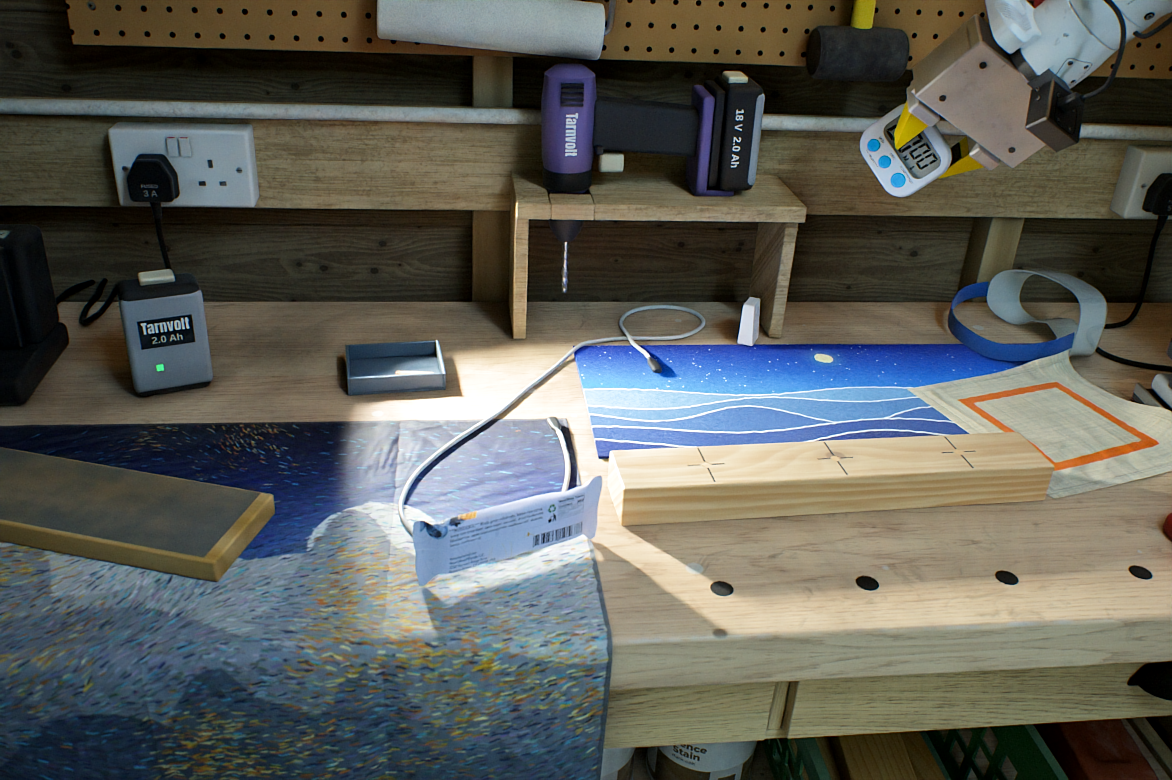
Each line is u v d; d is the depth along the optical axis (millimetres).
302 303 1242
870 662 787
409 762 774
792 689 884
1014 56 897
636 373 1117
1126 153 1273
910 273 1382
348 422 999
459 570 789
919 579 829
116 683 705
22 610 740
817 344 1206
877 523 896
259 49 1150
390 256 1285
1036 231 1378
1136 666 908
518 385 1086
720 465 895
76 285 1235
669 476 875
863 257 1363
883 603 800
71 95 1150
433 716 752
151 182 1092
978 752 1497
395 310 1238
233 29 1074
